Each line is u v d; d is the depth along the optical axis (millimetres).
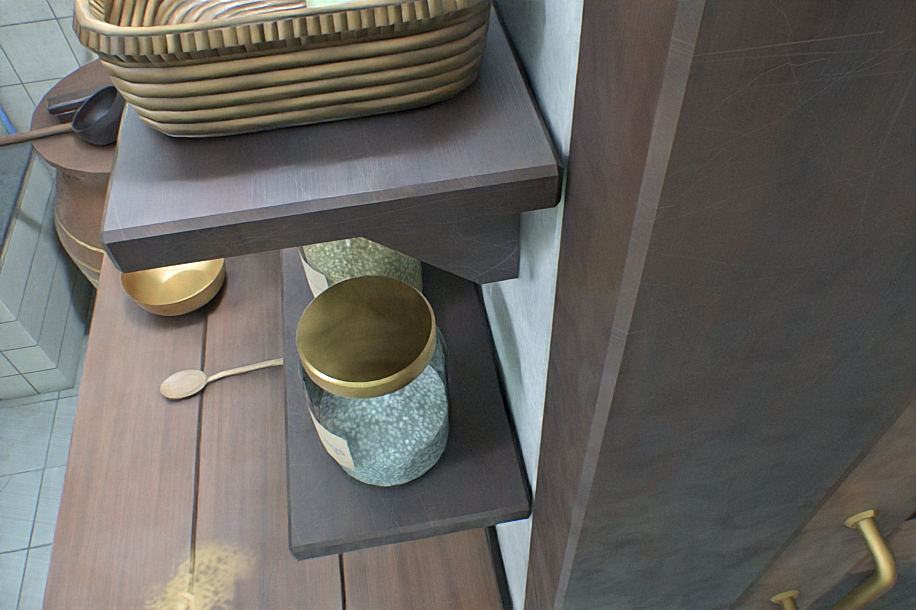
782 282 235
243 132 276
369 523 493
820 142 189
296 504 503
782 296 242
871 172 202
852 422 332
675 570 462
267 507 884
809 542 482
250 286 1109
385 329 431
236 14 327
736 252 219
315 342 427
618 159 211
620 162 209
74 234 1532
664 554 433
